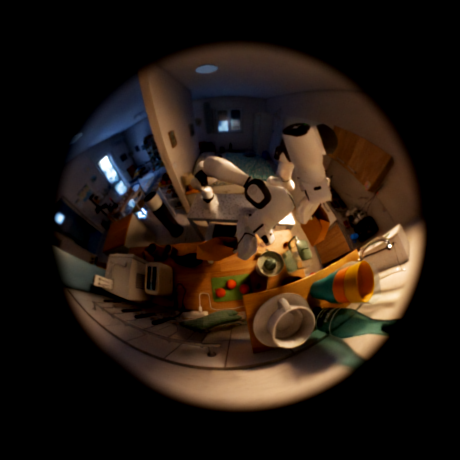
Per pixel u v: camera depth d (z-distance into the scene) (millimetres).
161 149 928
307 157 165
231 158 2584
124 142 2082
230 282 675
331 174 1386
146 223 2030
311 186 218
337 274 134
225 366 82
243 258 380
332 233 1193
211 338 216
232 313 375
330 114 717
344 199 1230
